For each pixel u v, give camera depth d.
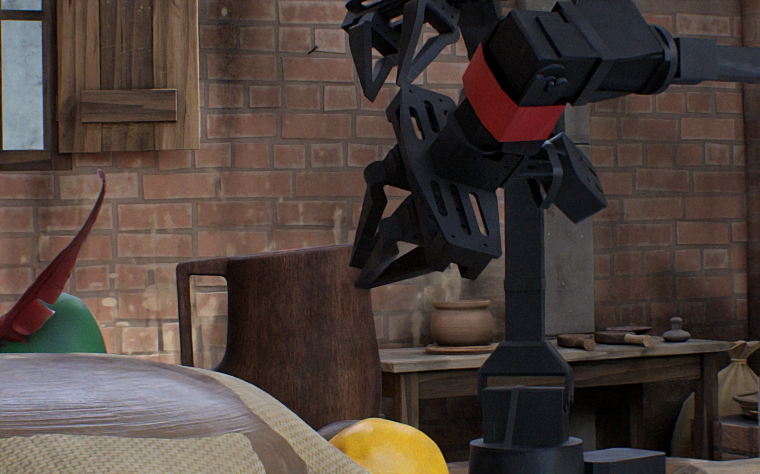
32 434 0.774
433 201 1.130
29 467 0.749
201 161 5.252
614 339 5.383
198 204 5.249
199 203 5.250
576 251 5.755
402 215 1.162
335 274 1.366
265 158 5.344
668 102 6.000
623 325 5.922
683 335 5.422
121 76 5.016
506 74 1.105
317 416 1.349
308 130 5.405
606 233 5.889
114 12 5.010
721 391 5.723
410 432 1.079
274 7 5.353
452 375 5.013
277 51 5.360
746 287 6.154
